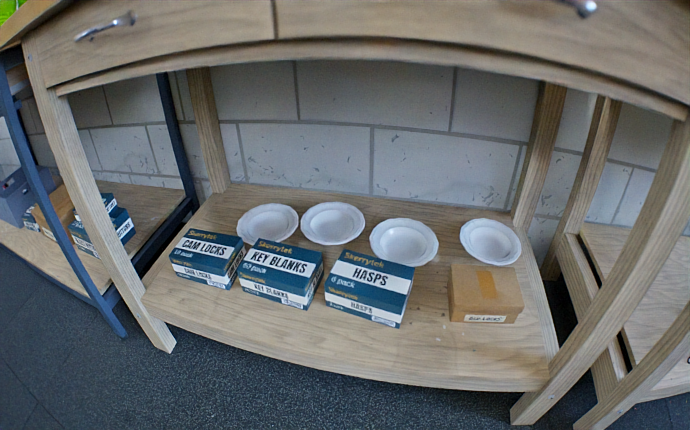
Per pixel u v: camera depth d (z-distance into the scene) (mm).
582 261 746
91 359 764
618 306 346
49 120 424
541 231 929
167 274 768
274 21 278
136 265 902
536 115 723
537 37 220
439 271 750
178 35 297
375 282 644
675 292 559
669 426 431
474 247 796
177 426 644
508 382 522
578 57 215
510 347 562
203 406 698
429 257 741
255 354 834
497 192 903
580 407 594
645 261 295
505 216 905
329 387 754
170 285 737
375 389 743
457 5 227
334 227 891
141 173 1238
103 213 573
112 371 744
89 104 1099
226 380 765
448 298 677
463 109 799
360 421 676
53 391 642
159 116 1049
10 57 388
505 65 259
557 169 804
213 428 652
